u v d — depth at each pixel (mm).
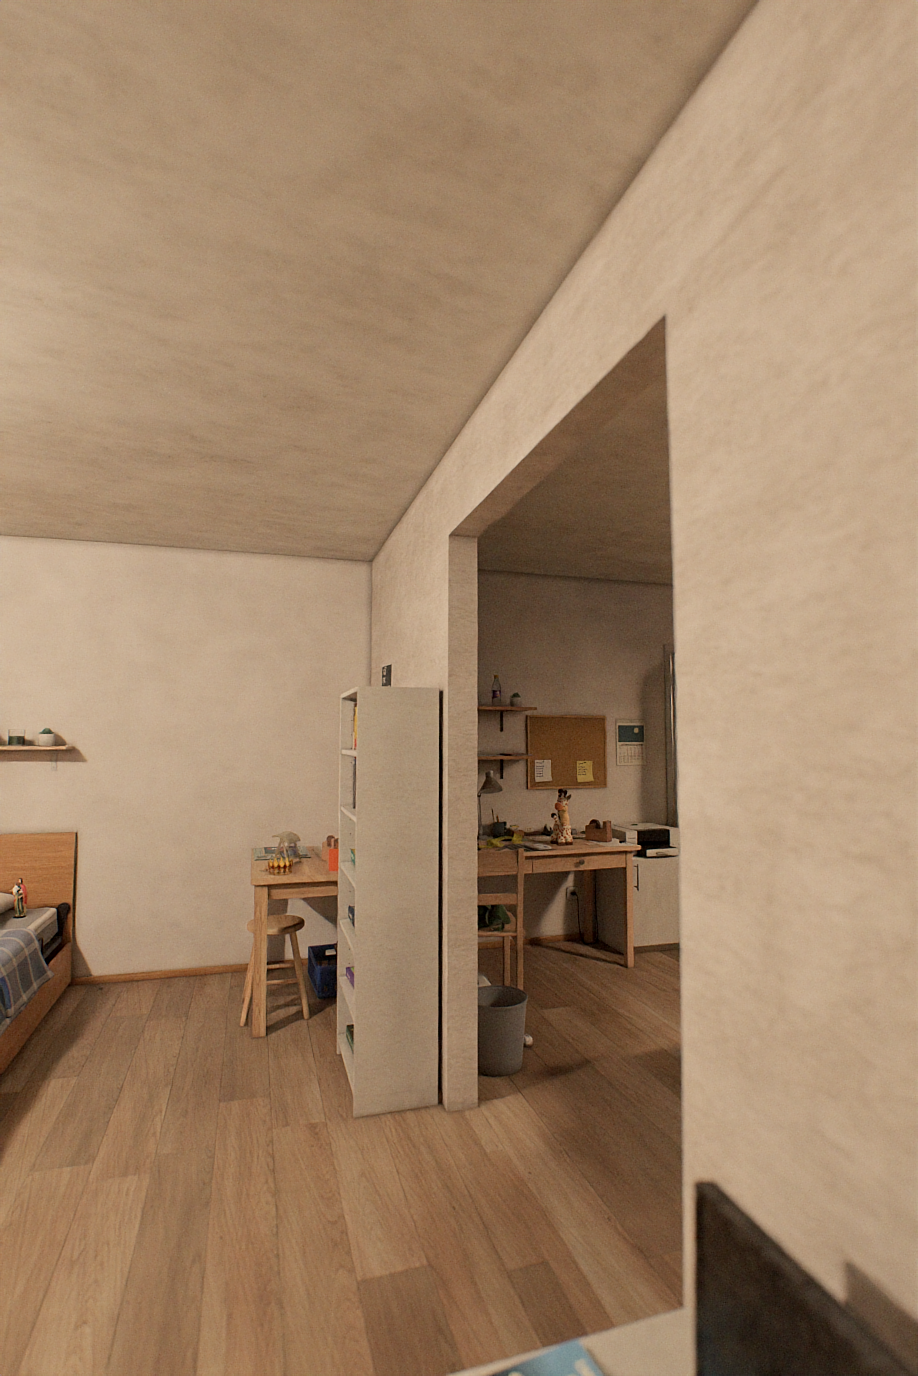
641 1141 2336
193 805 4051
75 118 1225
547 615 4825
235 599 4205
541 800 4714
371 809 2584
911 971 759
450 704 2643
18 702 3813
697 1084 1121
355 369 2115
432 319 1858
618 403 1616
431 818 2651
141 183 1380
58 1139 2320
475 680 2680
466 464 2474
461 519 2519
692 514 1174
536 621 4796
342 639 4384
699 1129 1112
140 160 1323
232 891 4082
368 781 2589
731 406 1080
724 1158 1050
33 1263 1754
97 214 1462
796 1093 915
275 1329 1570
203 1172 2157
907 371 780
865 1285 797
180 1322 1583
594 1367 957
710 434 1130
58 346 1970
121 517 3546
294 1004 3554
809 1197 886
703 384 1150
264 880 3197
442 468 2799
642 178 1346
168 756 4029
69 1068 2829
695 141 1178
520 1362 966
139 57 1112
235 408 2365
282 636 4274
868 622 828
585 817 4804
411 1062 2562
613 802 4877
